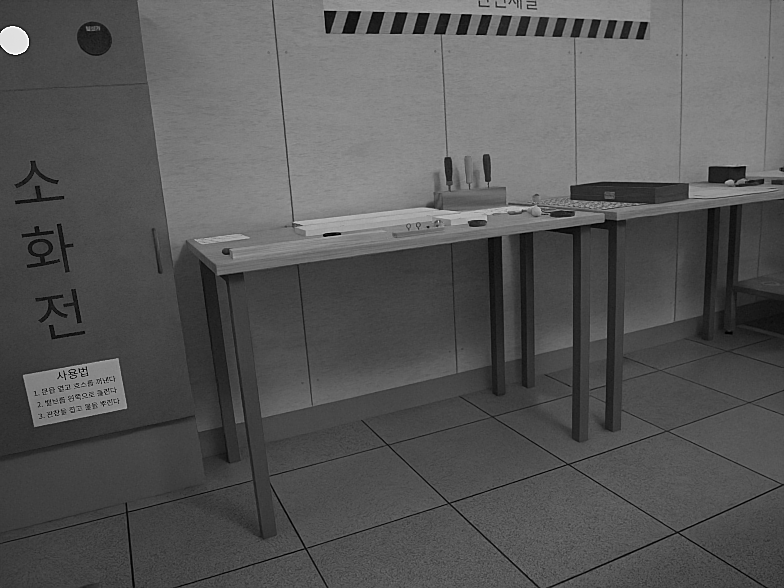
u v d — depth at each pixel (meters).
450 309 2.530
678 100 2.823
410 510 1.814
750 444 2.029
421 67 2.284
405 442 2.241
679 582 1.426
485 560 1.568
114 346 1.822
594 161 2.688
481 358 2.639
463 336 2.581
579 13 2.517
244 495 1.955
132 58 1.713
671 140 2.850
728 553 1.509
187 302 2.102
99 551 1.701
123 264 1.790
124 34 1.692
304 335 2.300
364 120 2.234
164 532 1.778
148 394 1.888
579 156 2.650
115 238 1.768
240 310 1.573
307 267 2.252
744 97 2.998
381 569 1.562
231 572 1.586
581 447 2.108
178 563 1.633
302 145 2.161
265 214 2.154
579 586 1.446
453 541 1.655
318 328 2.313
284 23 2.057
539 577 1.489
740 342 3.006
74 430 1.818
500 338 2.536
